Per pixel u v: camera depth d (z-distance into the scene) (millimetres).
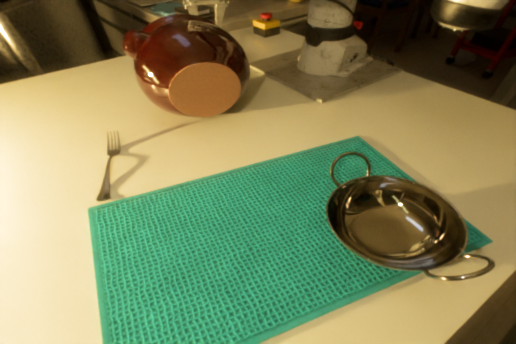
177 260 443
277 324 375
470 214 500
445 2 502
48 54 1608
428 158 605
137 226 489
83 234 483
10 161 620
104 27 2062
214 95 614
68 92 833
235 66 606
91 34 1997
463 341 1075
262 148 638
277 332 368
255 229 481
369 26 3563
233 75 592
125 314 387
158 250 456
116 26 1904
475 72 2634
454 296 400
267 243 462
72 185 565
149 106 772
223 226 487
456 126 685
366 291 404
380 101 771
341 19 750
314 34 787
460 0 487
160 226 489
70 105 782
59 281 424
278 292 405
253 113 739
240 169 586
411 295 402
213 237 471
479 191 537
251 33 1157
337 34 773
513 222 486
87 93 828
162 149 641
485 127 680
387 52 2989
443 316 381
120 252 454
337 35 776
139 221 497
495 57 2409
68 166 605
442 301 395
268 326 373
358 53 872
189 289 410
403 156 611
